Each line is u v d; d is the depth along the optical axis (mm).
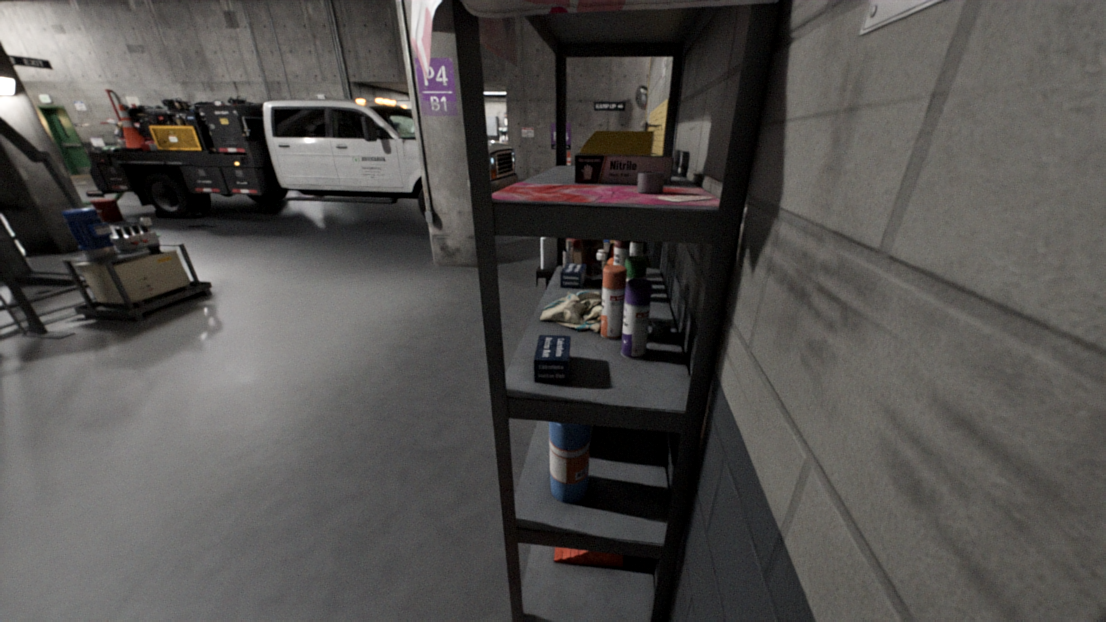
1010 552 191
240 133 6322
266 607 1323
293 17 10767
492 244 696
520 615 1179
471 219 4498
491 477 1839
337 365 2705
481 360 2792
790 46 481
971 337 218
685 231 652
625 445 1297
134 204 8412
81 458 1910
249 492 1744
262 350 2877
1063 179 177
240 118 6267
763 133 556
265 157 6656
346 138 6344
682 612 895
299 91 11554
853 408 318
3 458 1903
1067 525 168
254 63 11369
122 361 2714
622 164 941
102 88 12155
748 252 590
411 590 1379
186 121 6665
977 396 212
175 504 1683
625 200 708
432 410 2279
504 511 990
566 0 534
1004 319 200
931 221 250
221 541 1534
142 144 6663
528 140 11422
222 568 1439
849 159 343
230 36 11140
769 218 516
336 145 6399
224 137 6375
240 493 1738
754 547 504
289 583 1395
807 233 411
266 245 5531
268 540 1540
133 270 3285
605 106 10833
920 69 267
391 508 1679
